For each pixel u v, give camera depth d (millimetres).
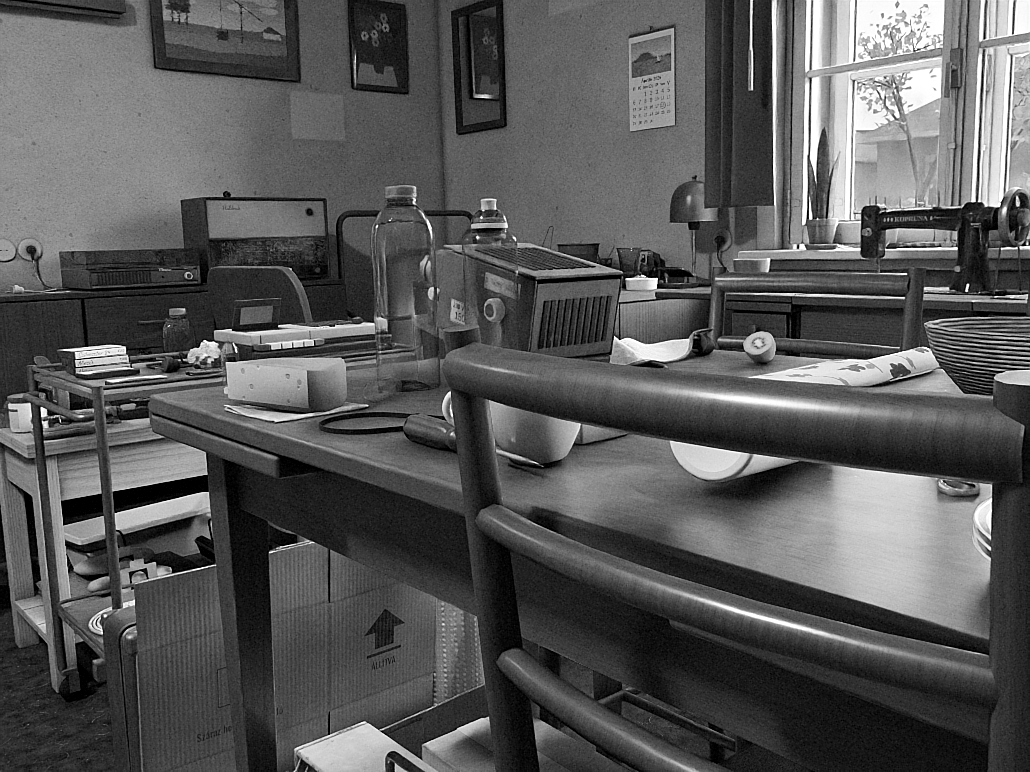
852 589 485
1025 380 346
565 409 492
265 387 1038
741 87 3067
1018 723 369
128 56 3761
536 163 4237
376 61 4458
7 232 3550
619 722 541
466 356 582
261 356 1881
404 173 4619
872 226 2698
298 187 4274
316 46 4263
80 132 3677
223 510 1187
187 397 1171
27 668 2210
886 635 406
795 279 1530
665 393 439
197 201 3661
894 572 508
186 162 3945
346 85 4376
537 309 1159
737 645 526
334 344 1993
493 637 642
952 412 358
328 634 1680
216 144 4018
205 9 3929
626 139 3817
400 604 1771
